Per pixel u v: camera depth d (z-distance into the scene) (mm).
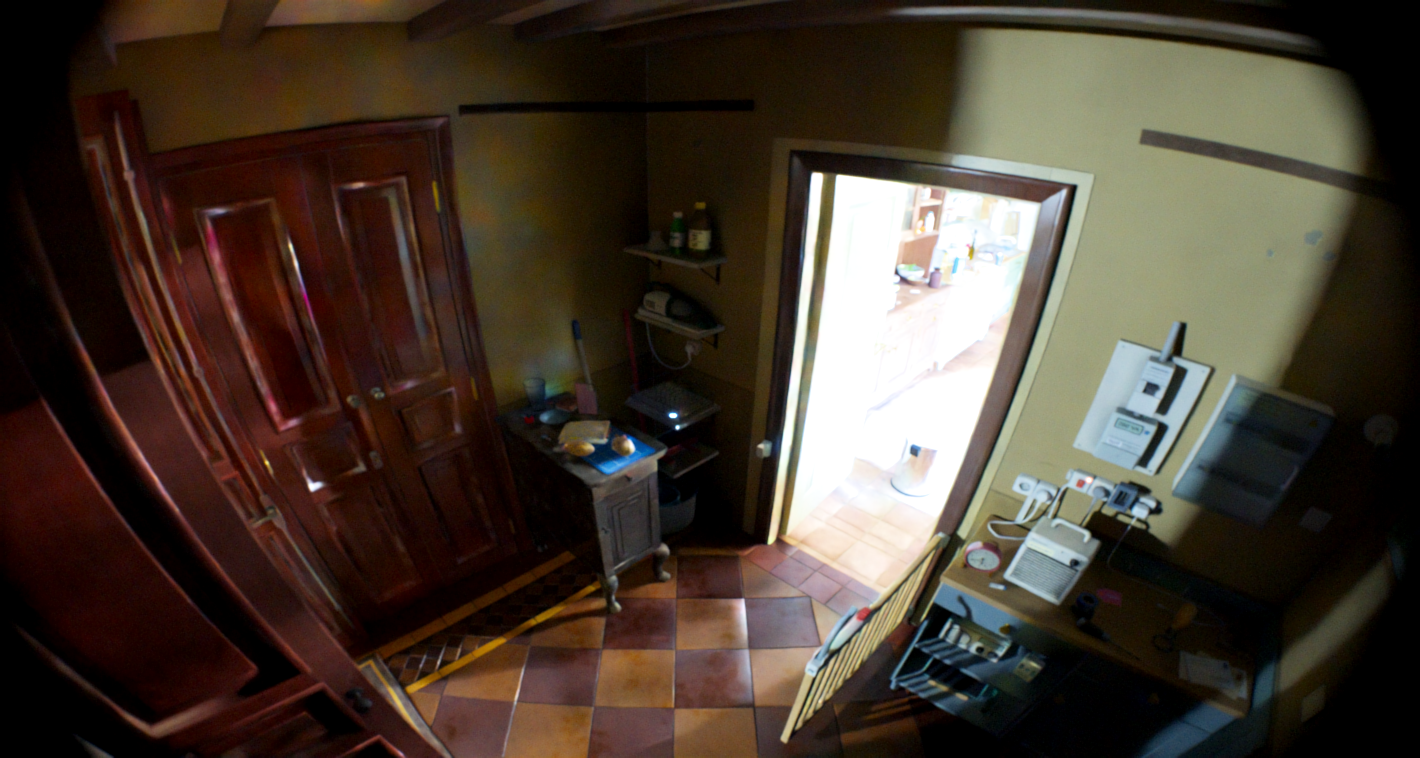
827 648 1366
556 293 2212
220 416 1384
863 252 2219
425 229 1721
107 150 916
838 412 2681
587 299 2337
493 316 2049
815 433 2530
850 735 1759
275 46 1139
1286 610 1094
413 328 1839
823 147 1681
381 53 1354
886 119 1499
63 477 481
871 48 1421
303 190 1390
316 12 1069
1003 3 965
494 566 2552
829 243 1947
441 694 1874
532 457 2161
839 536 2791
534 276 2105
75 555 508
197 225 1209
